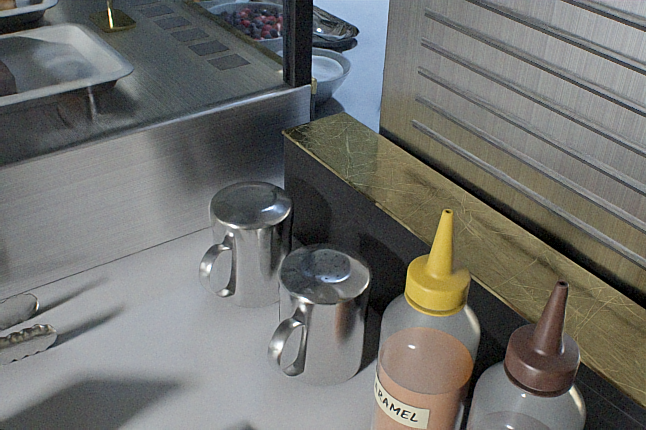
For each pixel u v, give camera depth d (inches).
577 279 20.93
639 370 18.11
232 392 23.03
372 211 24.38
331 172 25.77
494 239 22.38
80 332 24.98
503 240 22.35
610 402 18.20
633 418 17.74
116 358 24.06
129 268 27.83
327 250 22.96
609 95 19.10
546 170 21.67
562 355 15.76
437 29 23.79
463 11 22.60
